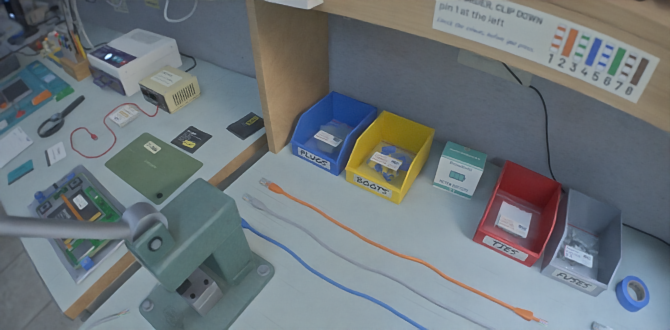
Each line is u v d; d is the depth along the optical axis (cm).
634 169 45.6
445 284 45.0
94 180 58.9
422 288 44.6
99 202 54.2
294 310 42.2
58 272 45.2
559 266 42.6
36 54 107.4
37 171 61.3
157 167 62.5
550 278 44.9
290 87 58.0
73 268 45.3
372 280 45.5
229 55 86.7
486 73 52.3
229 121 73.0
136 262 52.3
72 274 44.5
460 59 50.6
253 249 48.6
